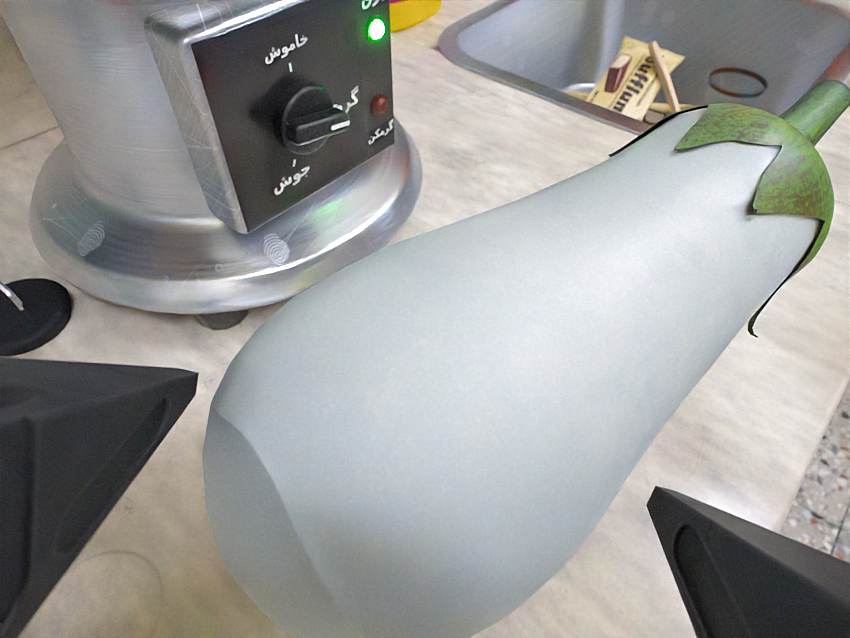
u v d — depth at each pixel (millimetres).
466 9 537
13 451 58
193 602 197
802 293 295
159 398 92
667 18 614
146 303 255
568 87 698
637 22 636
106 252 259
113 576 203
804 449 236
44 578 70
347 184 285
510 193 351
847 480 1137
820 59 541
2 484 58
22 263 307
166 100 219
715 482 227
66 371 82
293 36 212
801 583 74
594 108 413
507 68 583
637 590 200
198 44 186
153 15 192
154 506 219
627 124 399
